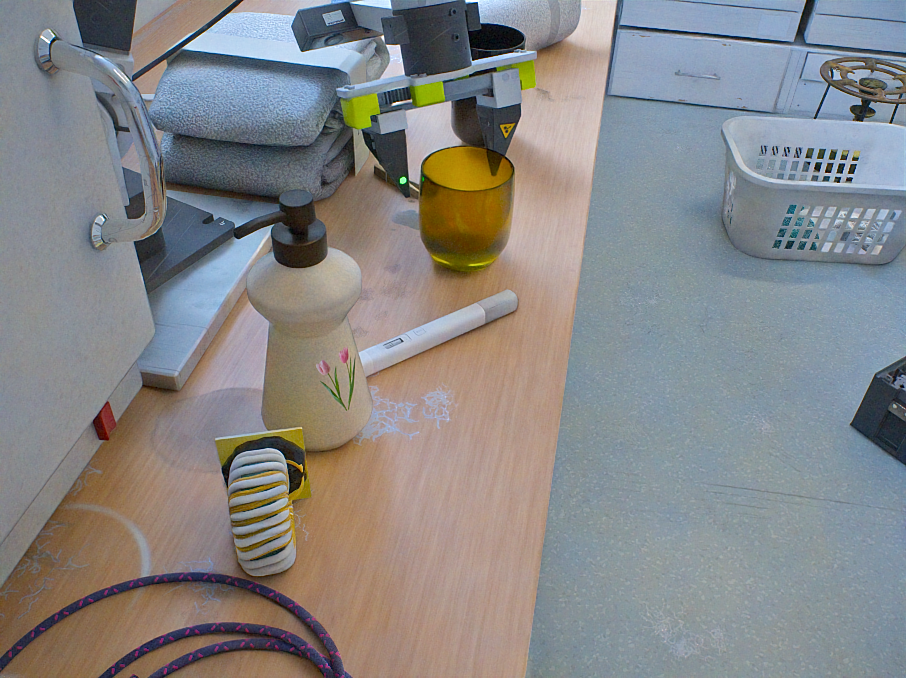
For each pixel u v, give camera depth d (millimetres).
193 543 495
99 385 480
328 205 788
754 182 2167
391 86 639
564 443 1793
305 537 501
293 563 471
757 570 1563
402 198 801
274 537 444
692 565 1567
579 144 897
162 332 614
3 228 381
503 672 439
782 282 2269
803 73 2956
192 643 447
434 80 636
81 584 472
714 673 1404
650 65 3040
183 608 462
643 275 2274
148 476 533
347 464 545
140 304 513
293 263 471
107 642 446
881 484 1732
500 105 674
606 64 1067
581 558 1571
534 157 872
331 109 778
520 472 544
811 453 1793
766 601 1513
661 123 2990
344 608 465
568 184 831
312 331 489
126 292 495
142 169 419
